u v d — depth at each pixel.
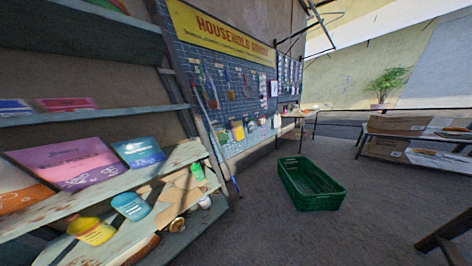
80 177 0.373
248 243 0.690
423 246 0.564
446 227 0.486
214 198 0.916
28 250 0.462
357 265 0.557
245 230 0.763
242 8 0.904
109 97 0.510
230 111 1.007
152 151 0.498
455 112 2.766
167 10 0.562
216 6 0.761
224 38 0.799
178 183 0.753
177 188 0.703
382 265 0.549
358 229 0.702
